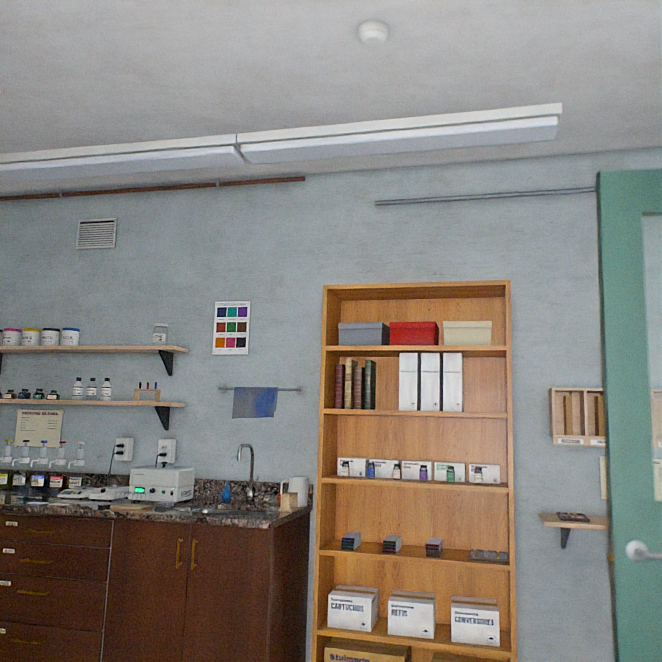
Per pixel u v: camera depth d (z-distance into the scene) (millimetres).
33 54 2450
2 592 2922
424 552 2908
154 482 3118
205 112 2852
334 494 3176
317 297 3399
